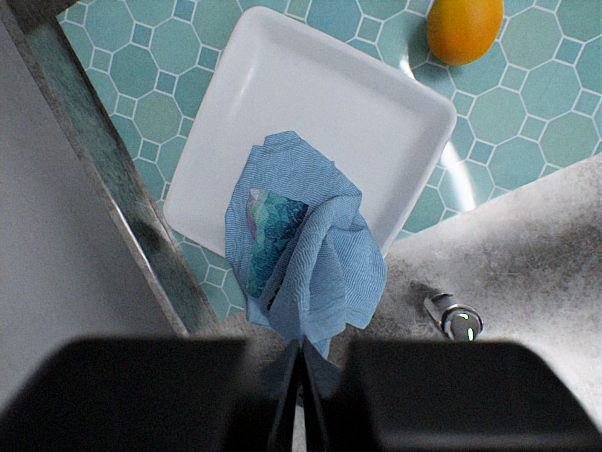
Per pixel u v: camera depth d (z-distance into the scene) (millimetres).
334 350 376
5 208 285
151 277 316
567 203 329
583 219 330
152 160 357
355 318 316
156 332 395
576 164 322
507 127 321
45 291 286
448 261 348
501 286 348
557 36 304
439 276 352
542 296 346
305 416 104
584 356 353
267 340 381
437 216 341
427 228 344
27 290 272
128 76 344
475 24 253
